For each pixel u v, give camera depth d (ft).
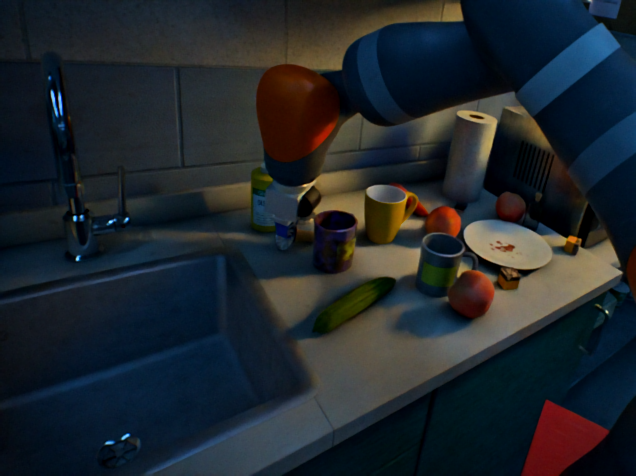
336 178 3.585
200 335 2.747
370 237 3.060
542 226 3.794
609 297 5.906
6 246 2.334
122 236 2.617
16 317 2.058
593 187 1.463
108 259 2.409
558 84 1.412
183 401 2.379
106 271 2.312
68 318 2.212
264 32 2.823
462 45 1.901
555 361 3.283
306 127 2.178
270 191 2.505
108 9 2.268
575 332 3.308
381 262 2.870
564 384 3.678
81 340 2.293
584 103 1.406
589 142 1.425
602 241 4.104
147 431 2.195
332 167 3.591
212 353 2.704
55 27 2.160
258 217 2.883
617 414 5.780
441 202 3.872
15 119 2.199
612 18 5.271
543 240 3.422
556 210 3.967
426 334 2.335
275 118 2.149
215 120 2.846
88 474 1.960
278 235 2.738
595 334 5.700
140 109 2.546
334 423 1.766
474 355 2.265
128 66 2.424
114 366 2.457
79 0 2.178
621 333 5.812
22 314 2.070
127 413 2.259
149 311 2.475
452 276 2.601
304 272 2.628
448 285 2.616
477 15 1.491
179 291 2.548
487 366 2.538
